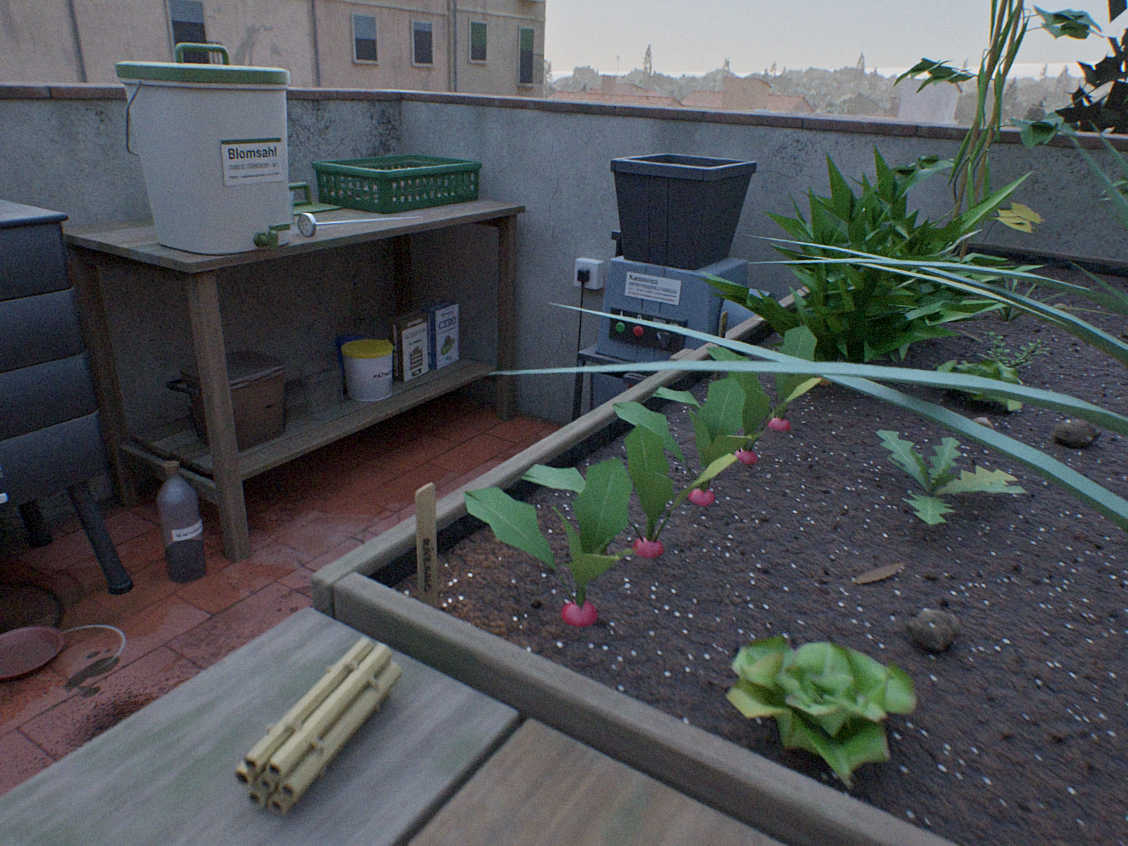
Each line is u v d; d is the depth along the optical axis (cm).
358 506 226.6
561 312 272.9
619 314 209.1
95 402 168.9
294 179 251.5
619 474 57.5
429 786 42.3
